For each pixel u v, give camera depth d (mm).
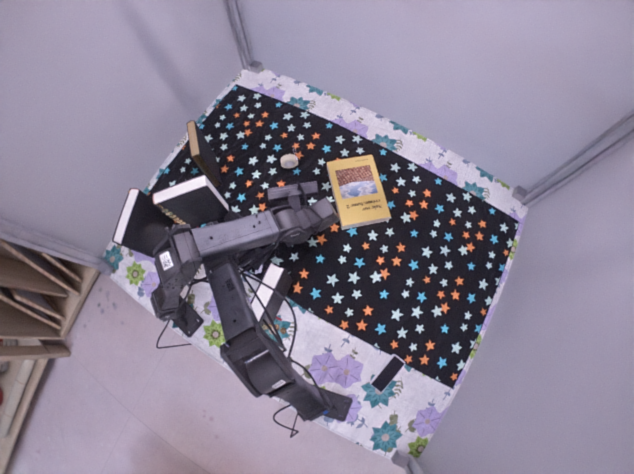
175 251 496
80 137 625
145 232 788
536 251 753
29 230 579
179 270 501
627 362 303
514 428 472
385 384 765
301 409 617
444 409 773
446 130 910
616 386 301
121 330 1566
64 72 487
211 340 838
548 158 736
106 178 782
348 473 1357
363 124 1015
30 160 516
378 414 777
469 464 525
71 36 450
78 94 553
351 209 893
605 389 319
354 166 929
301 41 870
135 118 769
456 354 814
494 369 669
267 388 472
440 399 782
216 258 557
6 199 493
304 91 1059
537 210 850
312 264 889
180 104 912
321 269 885
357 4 646
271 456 1388
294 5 736
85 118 610
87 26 469
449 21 563
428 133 973
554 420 387
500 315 789
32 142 500
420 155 981
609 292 408
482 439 543
